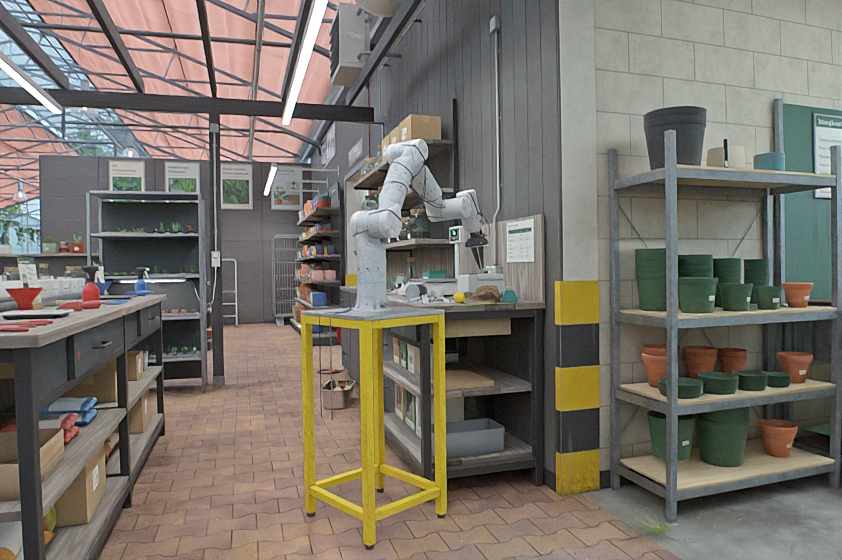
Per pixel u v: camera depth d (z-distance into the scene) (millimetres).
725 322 2412
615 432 2700
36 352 1451
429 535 2279
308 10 3570
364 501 2166
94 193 4737
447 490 2748
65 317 1902
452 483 2837
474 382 2773
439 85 4174
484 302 2678
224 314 11348
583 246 2665
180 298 5345
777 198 3000
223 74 9771
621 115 2733
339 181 8476
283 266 11680
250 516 2470
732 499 2555
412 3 3506
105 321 2063
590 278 2678
